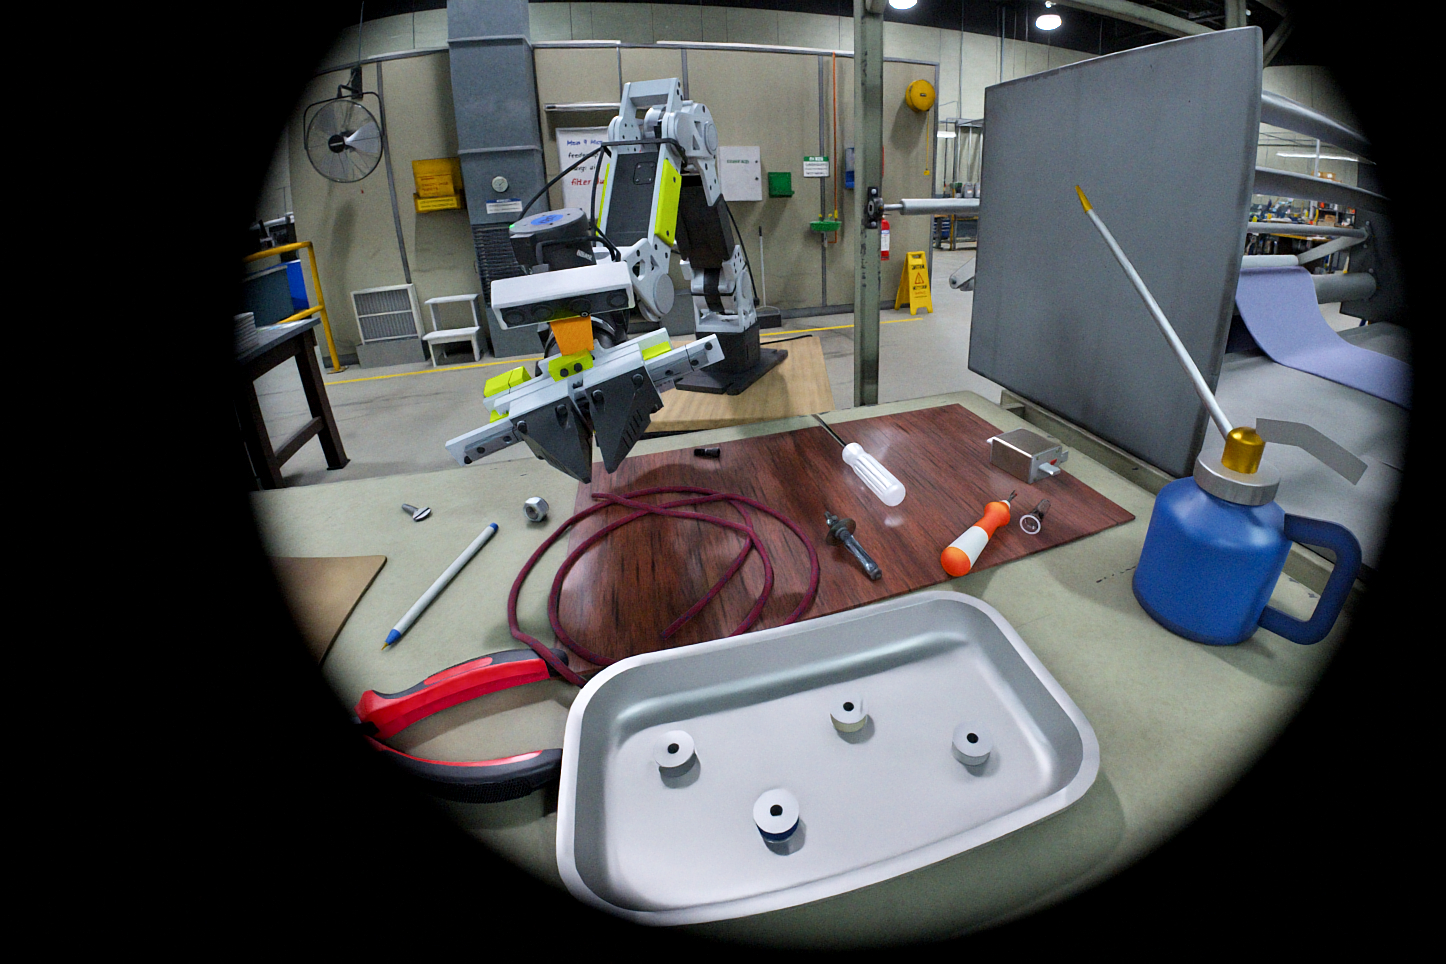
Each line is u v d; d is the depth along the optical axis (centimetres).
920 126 500.1
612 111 408.0
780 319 478.3
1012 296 72.2
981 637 29.4
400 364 389.6
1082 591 34.4
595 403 33.7
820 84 456.6
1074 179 58.7
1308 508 41.2
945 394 70.5
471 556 38.1
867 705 25.6
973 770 22.7
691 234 70.1
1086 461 51.9
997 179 71.8
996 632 28.3
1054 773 21.8
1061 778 21.3
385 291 379.9
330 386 340.5
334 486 47.3
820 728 25.2
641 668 26.1
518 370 36.9
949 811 20.8
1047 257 64.8
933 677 28.1
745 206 467.6
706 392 75.3
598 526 42.3
